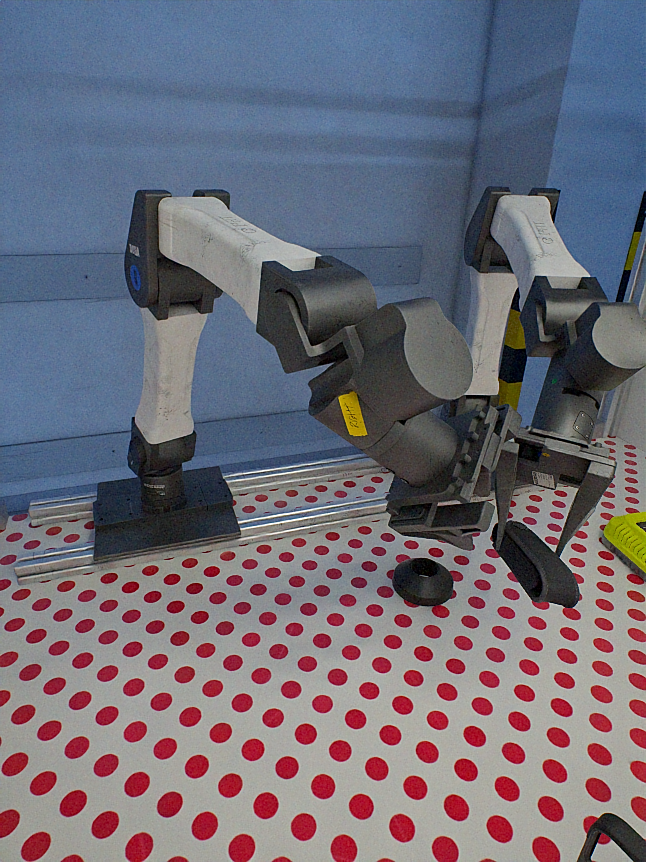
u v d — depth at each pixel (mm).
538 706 578
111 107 1716
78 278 1868
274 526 810
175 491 796
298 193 2014
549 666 625
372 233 2174
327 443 2521
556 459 500
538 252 619
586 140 1820
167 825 465
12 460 2050
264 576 747
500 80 1984
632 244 2061
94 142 1739
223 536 769
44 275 1830
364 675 607
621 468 1048
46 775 499
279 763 515
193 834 459
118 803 479
